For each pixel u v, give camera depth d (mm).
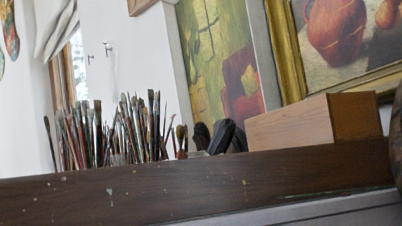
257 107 1760
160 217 924
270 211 930
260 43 1700
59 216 853
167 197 935
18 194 833
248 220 909
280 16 1613
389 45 1314
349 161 1118
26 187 839
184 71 2116
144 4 2372
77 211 866
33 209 838
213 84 1963
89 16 3024
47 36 3796
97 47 2954
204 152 1472
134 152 1733
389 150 1101
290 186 1046
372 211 1030
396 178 1064
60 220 853
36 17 4121
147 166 929
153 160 1735
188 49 2086
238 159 1007
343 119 1135
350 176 1112
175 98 2269
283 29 1607
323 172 1085
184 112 2104
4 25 4654
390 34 1309
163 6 2151
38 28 4089
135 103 1821
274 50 1608
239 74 1827
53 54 3953
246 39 1778
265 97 1674
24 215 831
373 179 1137
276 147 1266
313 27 1523
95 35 2967
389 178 1156
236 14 1812
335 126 1123
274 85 1696
